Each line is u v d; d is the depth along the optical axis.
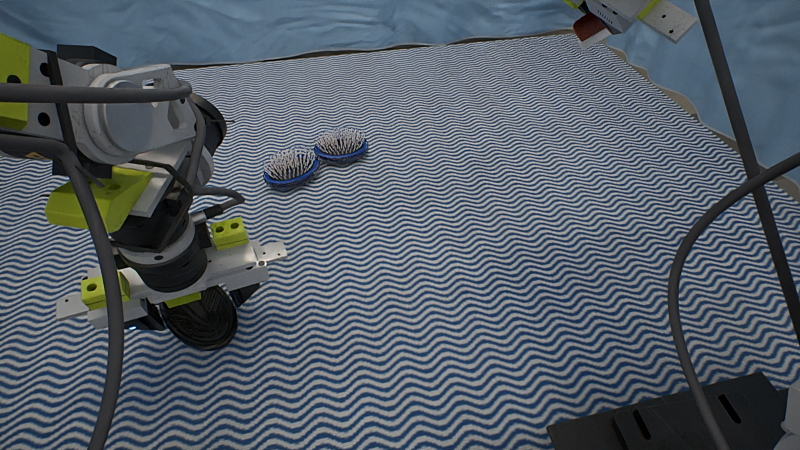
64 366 0.441
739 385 0.399
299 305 0.495
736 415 0.372
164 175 0.303
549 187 0.641
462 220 0.592
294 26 0.886
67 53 0.241
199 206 0.605
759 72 0.660
